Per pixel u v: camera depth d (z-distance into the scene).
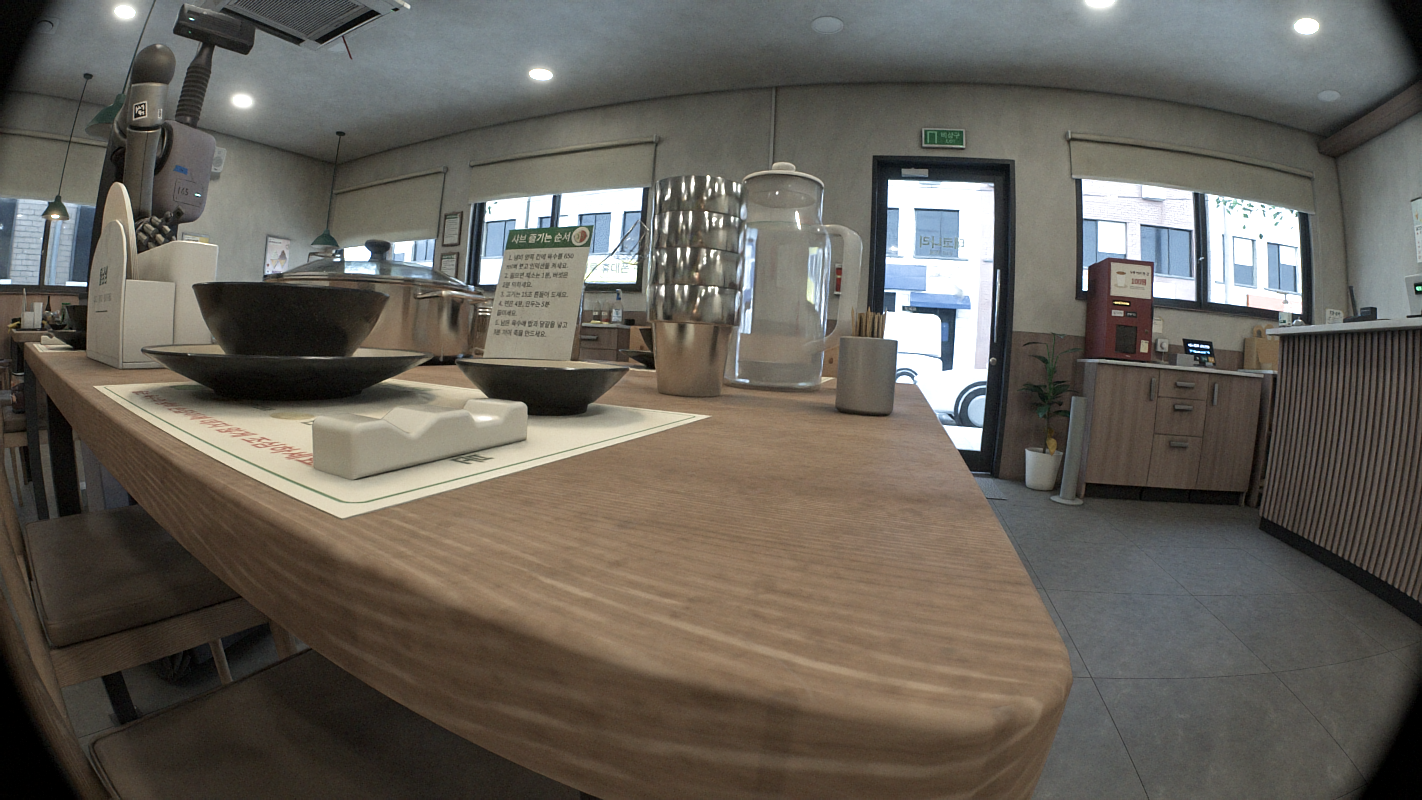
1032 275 3.331
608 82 3.879
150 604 0.405
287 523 0.085
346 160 5.450
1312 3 1.310
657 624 0.069
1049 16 2.403
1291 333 1.850
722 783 0.057
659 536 0.104
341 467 0.117
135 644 0.382
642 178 4.201
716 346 0.388
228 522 0.094
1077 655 1.210
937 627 0.070
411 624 0.073
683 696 0.058
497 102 4.201
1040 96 3.228
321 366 0.207
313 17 2.210
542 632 0.065
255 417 0.175
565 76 3.766
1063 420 3.294
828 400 0.429
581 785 0.064
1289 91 2.145
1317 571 1.429
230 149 4.204
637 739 0.060
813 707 0.054
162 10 1.884
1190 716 0.850
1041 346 3.330
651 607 0.074
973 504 0.135
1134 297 2.755
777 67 3.534
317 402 0.229
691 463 0.172
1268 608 1.252
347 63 3.227
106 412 0.143
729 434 0.234
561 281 0.523
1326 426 1.595
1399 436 1.074
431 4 2.654
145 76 0.514
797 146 3.814
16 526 0.371
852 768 0.052
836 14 2.798
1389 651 0.711
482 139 4.762
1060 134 3.204
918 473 0.172
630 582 0.082
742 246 0.393
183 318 0.329
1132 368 2.772
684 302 0.373
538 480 0.137
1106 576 1.726
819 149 3.764
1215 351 2.903
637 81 3.860
